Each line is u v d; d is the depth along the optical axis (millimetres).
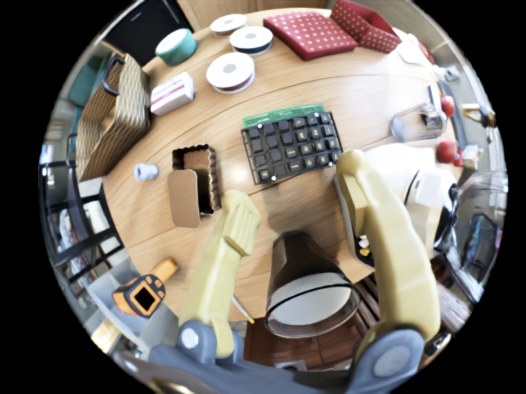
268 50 183
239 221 82
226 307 51
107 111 157
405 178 113
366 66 188
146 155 200
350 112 203
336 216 224
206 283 52
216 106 196
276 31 160
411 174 108
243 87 191
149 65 167
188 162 205
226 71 166
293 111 190
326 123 187
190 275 233
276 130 185
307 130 186
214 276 56
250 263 231
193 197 180
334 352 441
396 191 117
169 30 365
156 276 158
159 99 158
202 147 191
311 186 217
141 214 214
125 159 198
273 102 198
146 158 201
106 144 118
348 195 59
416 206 94
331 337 577
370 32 117
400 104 200
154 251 225
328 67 190
